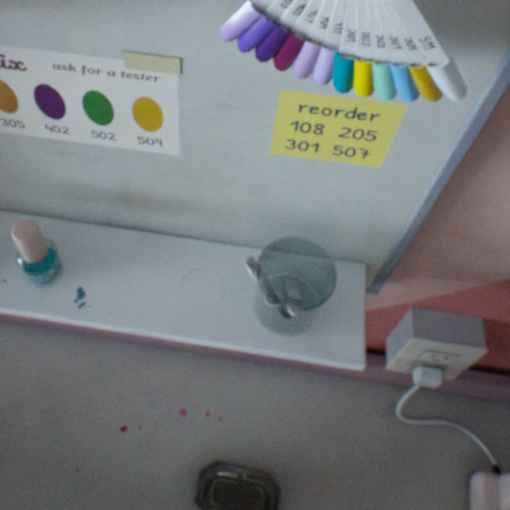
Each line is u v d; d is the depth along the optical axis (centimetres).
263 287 47.0
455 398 78.1
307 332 50.8
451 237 51.9
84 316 51.4
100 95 41.3
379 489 71.5
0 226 56.8
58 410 76.5
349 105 38.1
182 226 54.9
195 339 50.4
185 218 53.6
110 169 48.9
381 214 47.9
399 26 26.5
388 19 26.5
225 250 55.6
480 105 36.0
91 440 74.4
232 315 51.7
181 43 36.1
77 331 81.8
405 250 55.0
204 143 44.0
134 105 41.6
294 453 73.8
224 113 40.8
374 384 79.1
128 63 38.2
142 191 51.0
